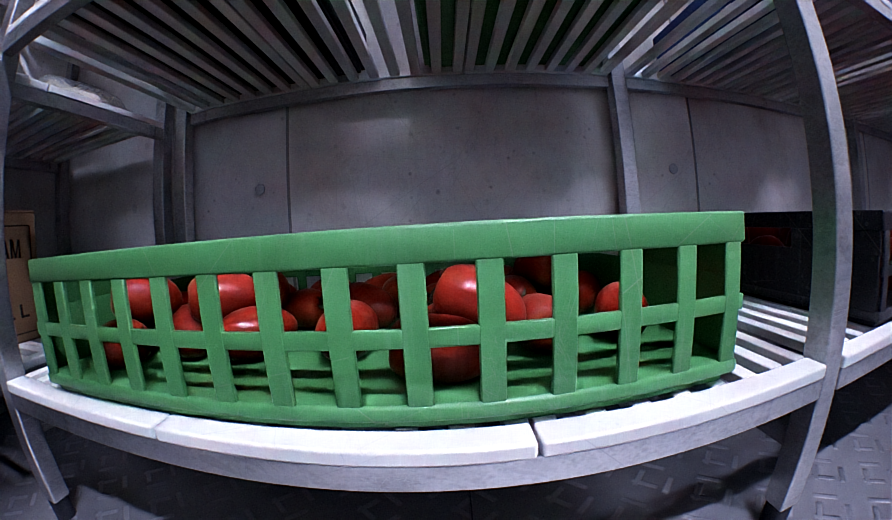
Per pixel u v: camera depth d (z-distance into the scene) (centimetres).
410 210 62.9
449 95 61.5
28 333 33.3
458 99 61.5
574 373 20.6
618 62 51.3
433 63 53.1
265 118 62.0
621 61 50.8
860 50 27.2
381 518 34.3
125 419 19.4
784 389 18.5
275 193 63.0
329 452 19.0
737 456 33.8
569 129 61.6
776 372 20.2
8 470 24.0
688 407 19.3
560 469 19.1
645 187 62.2
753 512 23.8
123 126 46.5
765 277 38.9
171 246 19.9
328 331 20.3
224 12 31.0
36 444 21.5
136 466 36.9
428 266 59.7
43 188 56.2
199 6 29.1
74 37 24.9
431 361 22.1
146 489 32.7
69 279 20.0
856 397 33.4
